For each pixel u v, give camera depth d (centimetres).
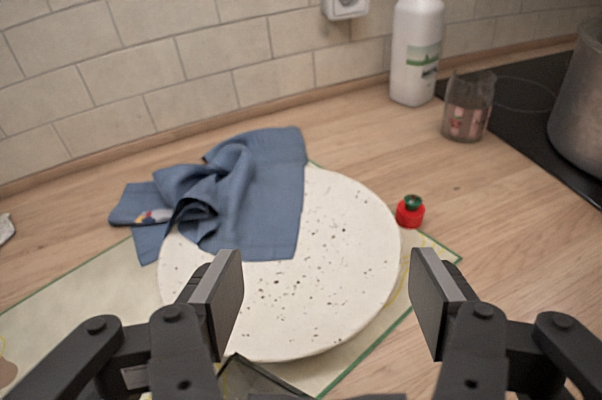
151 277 38.6
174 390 5.8
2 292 38.1
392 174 48.8
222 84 57.4
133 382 8.2
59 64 45.0
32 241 44.3
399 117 59.8
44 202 50.5
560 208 41.7
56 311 35.8
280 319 32.7
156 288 37.4
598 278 33.9
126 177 53.2
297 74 61.8
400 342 31.4
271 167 46.9
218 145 52.2
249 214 43.1
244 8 51.0
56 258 41.8
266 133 55.5
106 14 43.8
